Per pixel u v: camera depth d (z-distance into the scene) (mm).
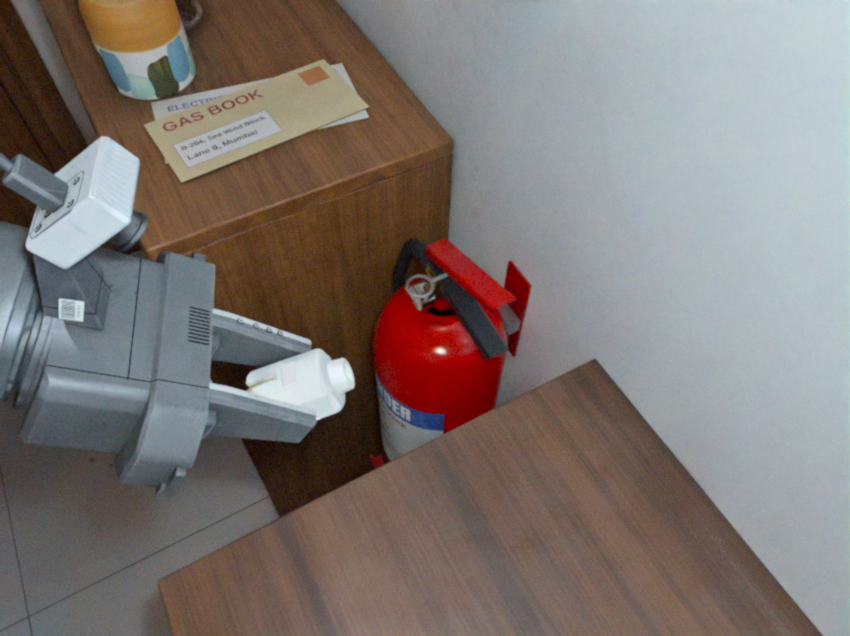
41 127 1427
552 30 502
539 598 513
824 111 337
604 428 595
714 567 528
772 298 414
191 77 737
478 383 685
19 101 1368
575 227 580
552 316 685
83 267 267
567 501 557
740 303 440
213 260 652
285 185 652
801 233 377
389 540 537
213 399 309
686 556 533
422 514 549
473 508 552
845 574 457
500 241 724
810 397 419
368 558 529
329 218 688
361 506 553
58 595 1288
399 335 673
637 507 555
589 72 483
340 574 522
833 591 474
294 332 804
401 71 782
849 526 435
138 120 704
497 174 669
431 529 542
